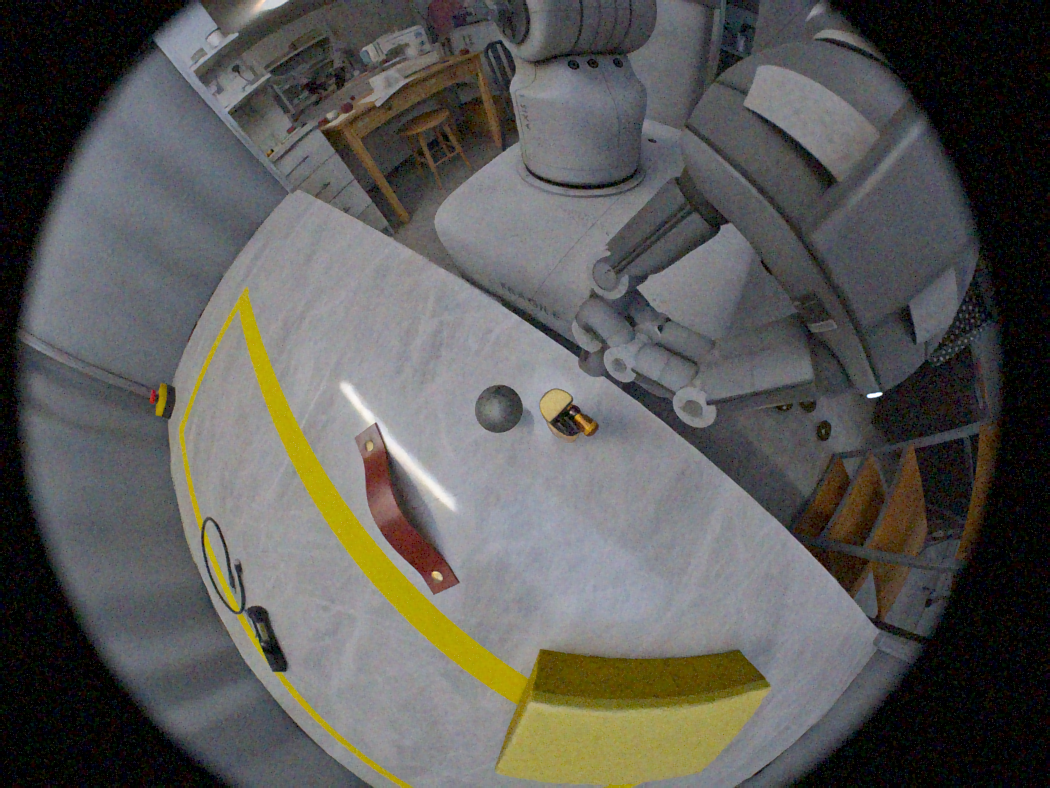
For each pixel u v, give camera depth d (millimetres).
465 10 1105
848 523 381
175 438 349
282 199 485
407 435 225
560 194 190
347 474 226
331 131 837
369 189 1710
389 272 284
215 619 192
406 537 182
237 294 393
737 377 56
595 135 137
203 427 313
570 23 62
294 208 435
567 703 91
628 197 180
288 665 166
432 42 1800
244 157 319
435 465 213
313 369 270
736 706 52
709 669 98
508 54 792
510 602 171
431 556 185
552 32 69
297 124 834
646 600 151
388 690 151
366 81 911
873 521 322
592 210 182
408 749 113
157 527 203
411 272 276
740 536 148
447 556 190
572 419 139
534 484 195
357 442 230
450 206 222
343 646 173
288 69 1085
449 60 826
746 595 129
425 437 221
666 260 66
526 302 262
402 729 128
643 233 63
